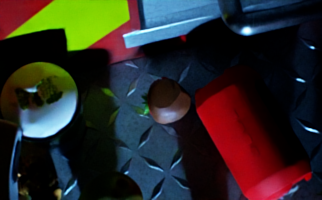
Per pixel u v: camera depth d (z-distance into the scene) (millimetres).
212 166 781
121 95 803
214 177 778
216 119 725
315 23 820
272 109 723
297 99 798
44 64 666
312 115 793
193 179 778
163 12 727
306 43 814
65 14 649
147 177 779
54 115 650
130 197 696
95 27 697
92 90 805
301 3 690
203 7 742
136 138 791
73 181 780
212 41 818
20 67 668
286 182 700
